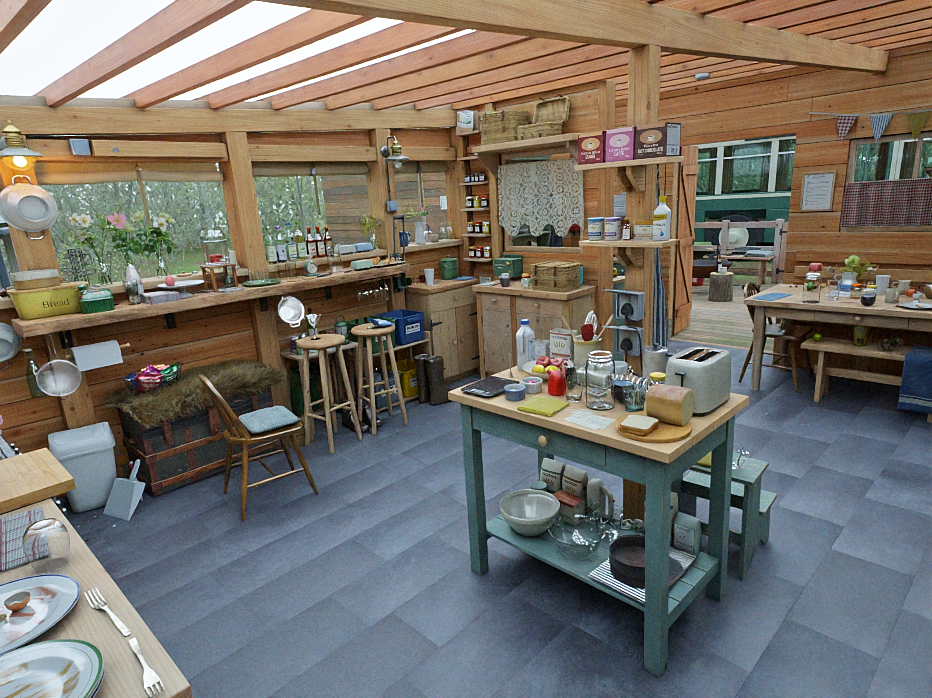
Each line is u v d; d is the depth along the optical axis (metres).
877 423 4.073
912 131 4.653
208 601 2.664
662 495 1.928
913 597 2.447
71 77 2.923
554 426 2.141
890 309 4.032
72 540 1.493
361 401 4.536
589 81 4.383
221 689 2.184
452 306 5.278
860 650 2.195
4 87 3.220
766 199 11.284
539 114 4.766
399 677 2.177
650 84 2.303
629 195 2.449
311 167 4.598
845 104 4.930
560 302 4.612
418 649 2.301
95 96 3.709
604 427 2.057
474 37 2.819
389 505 3.367
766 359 5.584
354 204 10.440
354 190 10.345
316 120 4.430
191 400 3.679
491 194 5.305
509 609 2.484
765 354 5.739
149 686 1.022
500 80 3.855
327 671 2.227
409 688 2.127
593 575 2.347
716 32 2.642
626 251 2.405
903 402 4.081
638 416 2.029
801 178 5.257
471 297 5.436
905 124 4.698
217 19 1.903
